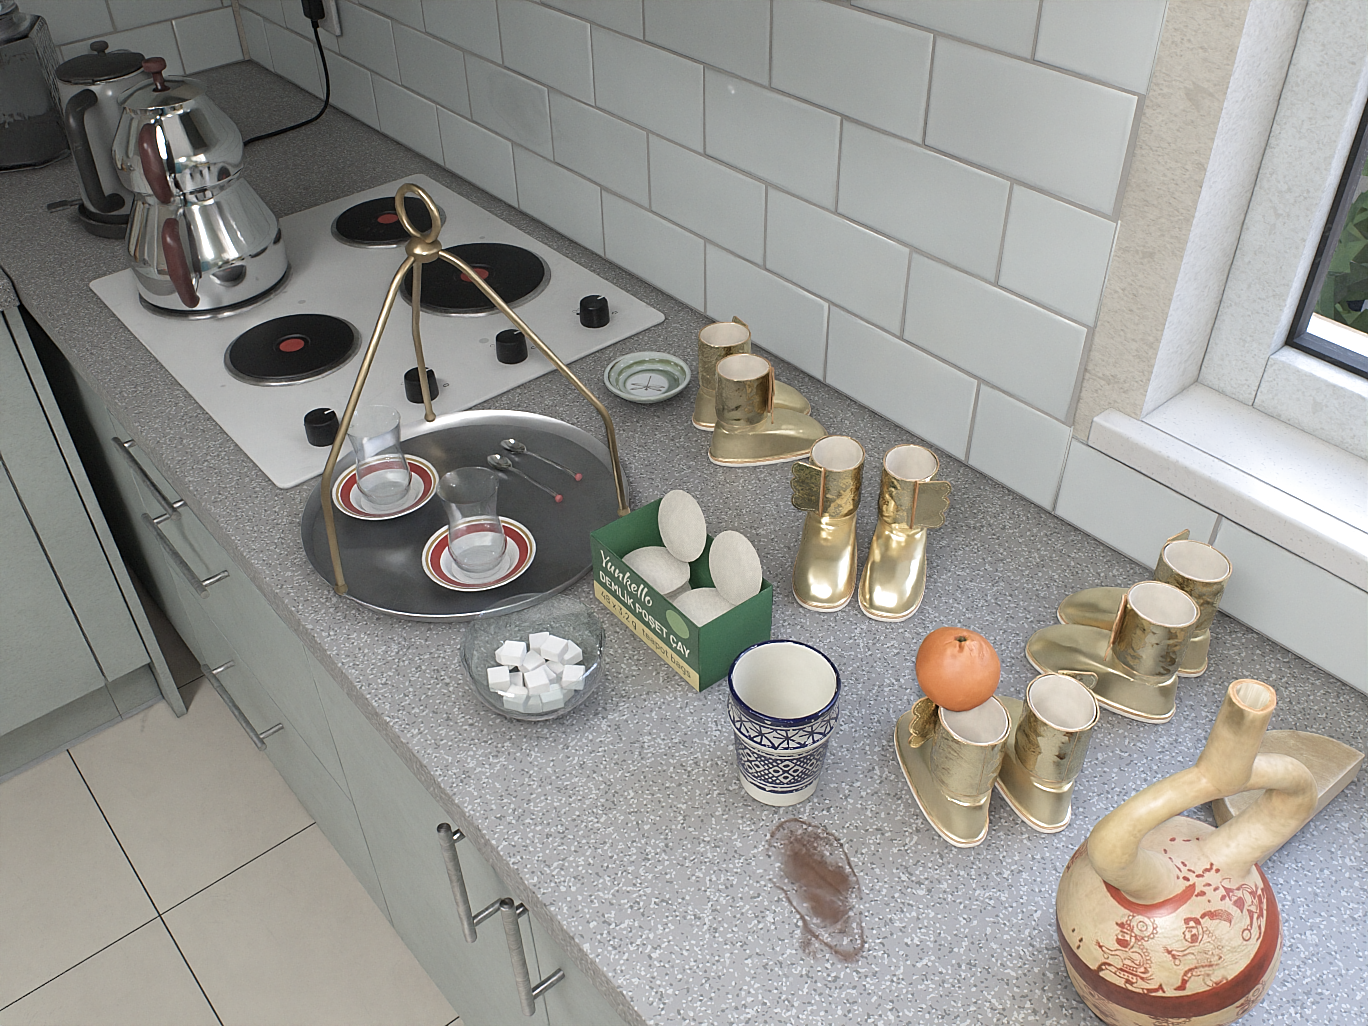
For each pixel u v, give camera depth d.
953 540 1.114
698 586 1.064
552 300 1.470
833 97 1.126
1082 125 0.933
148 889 1.872
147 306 1.471
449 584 1.047
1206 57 0.837
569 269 1.533
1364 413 0.952
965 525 1.131
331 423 1.228
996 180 1.022
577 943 0.799
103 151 1.581
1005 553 1.099
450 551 1.093
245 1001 1.723
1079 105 0.928
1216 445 0.987
